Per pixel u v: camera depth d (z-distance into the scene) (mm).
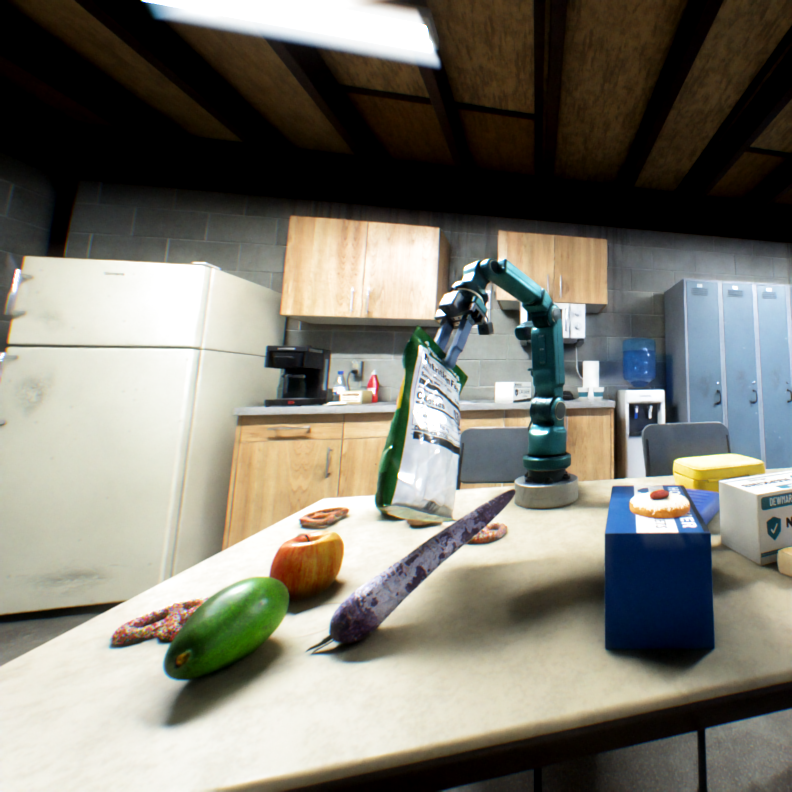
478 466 1386
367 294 2461
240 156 2707
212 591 493
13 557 1675
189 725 296
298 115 2395
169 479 1832
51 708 313
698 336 2871
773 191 3173
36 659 371
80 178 2490
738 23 1814
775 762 1014
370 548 621
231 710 309
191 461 1923
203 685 336
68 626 1630
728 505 615
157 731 291
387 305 2520
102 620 433
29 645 1510
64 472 1748
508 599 468
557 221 3203
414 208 2949
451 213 3012
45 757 271
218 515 2094
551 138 2319
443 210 2996
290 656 371
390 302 2527
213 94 2036
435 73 1863
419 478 492
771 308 3049
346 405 2219
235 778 255
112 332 1850
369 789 262
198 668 321
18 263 2280
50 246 2412
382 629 412
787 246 3713
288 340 2651
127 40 1645
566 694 322
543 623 420
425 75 1844
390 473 464
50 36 1835
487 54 1970
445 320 693
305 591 469
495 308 3003
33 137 2266
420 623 422
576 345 3020
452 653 374
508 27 1823
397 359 2799
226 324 2122
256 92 2207
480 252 3027
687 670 348
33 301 1797
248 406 2296
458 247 2992
